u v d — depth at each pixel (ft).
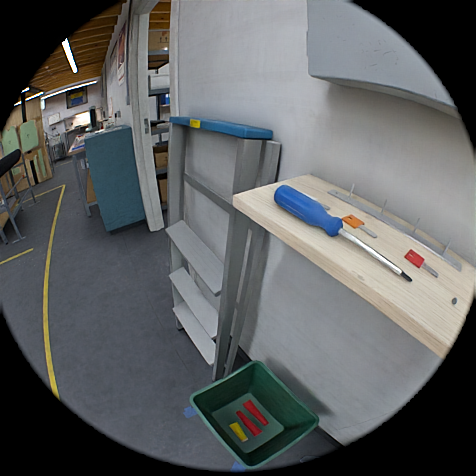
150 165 5.856
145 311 4.305
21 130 8.946
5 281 4.108
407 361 0.888
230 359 2.604
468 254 0.545
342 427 1.575
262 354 2.748
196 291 2.863
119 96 6.581
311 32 0.630
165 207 7.560
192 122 1.783
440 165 0.603
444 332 0.339
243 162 1.374
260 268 2.093
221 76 1.625
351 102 0.875
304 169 1.303
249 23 1.123
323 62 0.671
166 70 9.239
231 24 1.255
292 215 0.863
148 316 4.202
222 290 1.937
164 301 4.587
